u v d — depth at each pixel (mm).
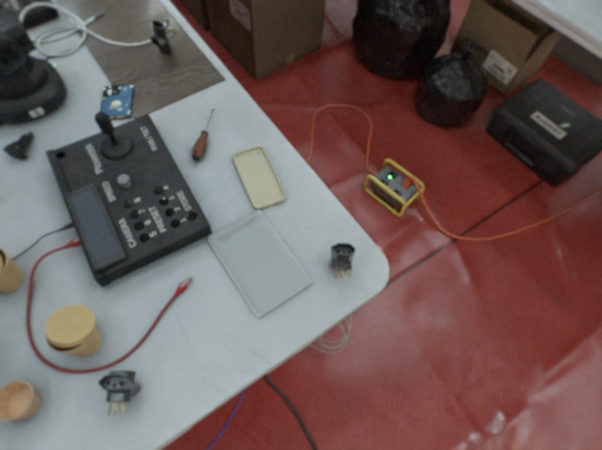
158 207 834
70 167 871
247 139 978
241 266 813
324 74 2126
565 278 1645
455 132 1978
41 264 812
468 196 1810
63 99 992
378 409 1393
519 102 1858
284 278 805
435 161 1892
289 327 774
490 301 1588
